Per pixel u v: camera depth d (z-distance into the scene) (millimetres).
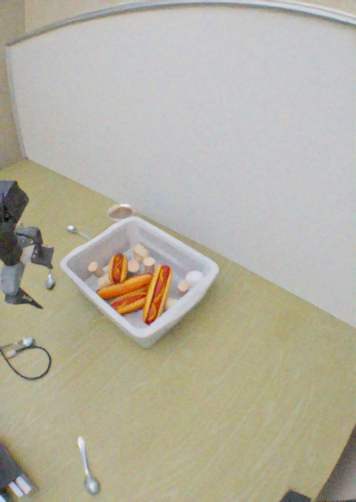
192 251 712
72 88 833
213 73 532
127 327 558
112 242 789
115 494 386
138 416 514
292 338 644
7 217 436
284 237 666
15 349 603
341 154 464
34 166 1291
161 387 563
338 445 435
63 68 799
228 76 517
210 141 648
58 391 540
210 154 670
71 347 623
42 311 691
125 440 474
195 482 412
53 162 1195
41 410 502
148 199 916
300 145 513
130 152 843
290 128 505
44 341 628
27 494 335
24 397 518
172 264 786
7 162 1476
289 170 562
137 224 807
